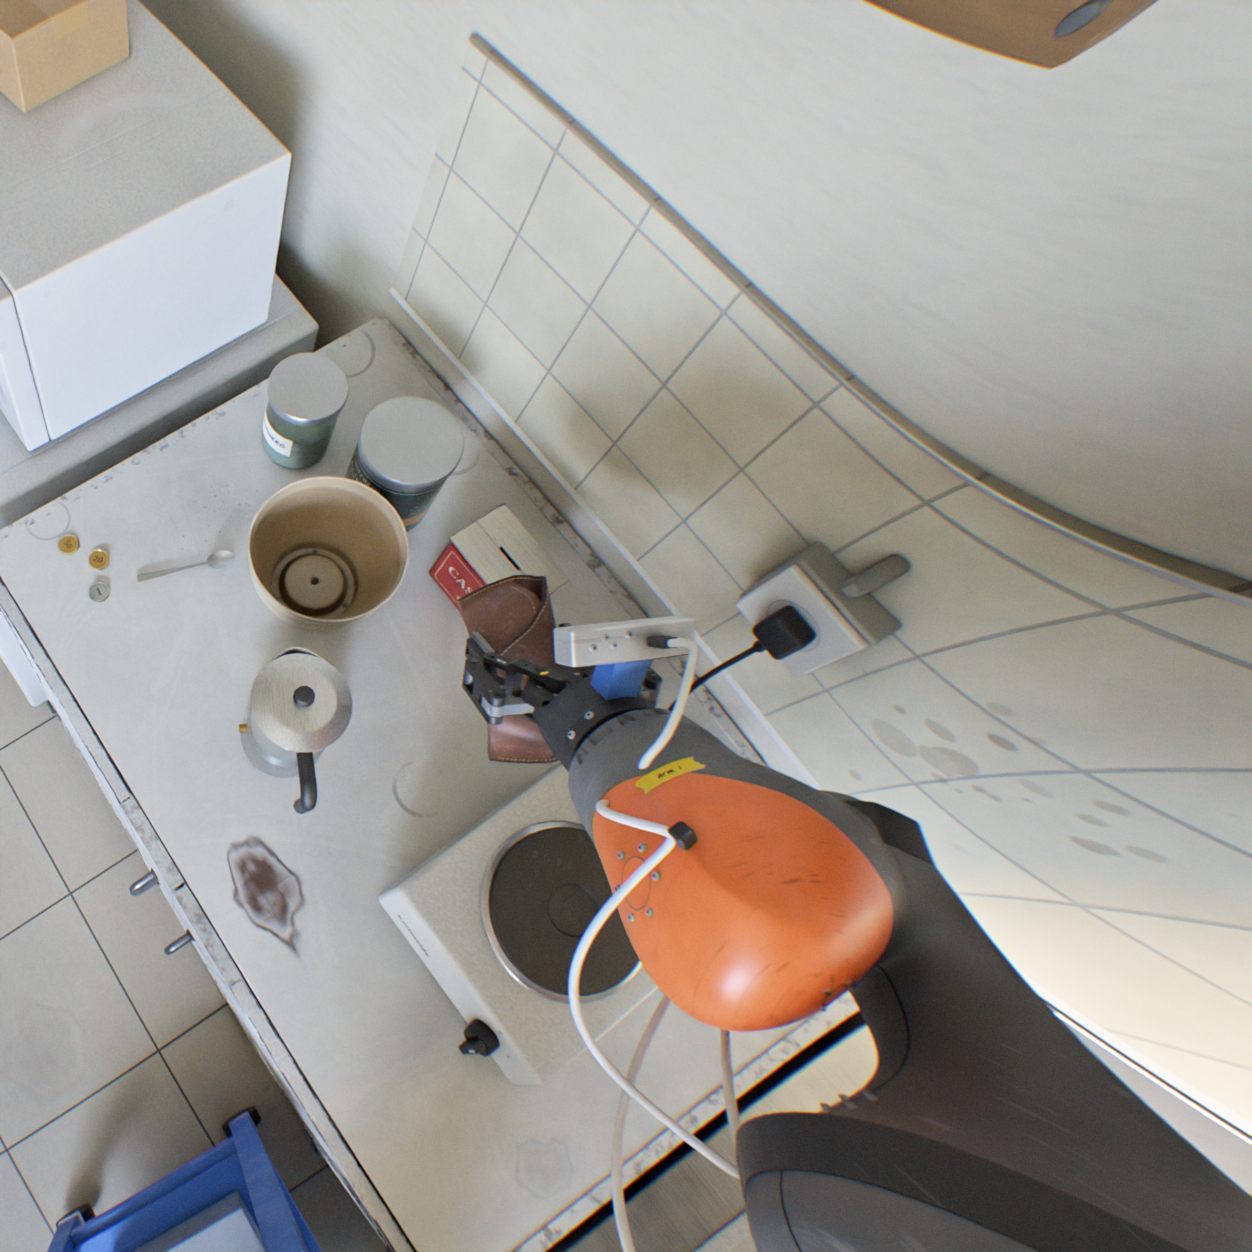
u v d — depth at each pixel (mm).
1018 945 753
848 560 670
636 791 513
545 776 833
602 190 696
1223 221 486
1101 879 675
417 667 936
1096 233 502
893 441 594
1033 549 571
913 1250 356
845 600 666
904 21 513
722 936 424
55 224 845
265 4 955
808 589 675
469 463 1016
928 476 588
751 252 619
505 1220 759
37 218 849
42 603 973
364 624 954
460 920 787
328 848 876
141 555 990
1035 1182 358
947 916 448
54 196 857
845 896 418
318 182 1064
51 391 976
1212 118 477
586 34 641
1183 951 679
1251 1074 718
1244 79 472
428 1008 824
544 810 817
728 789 472
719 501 762
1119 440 532
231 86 1112
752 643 813
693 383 721
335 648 945
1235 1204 385
